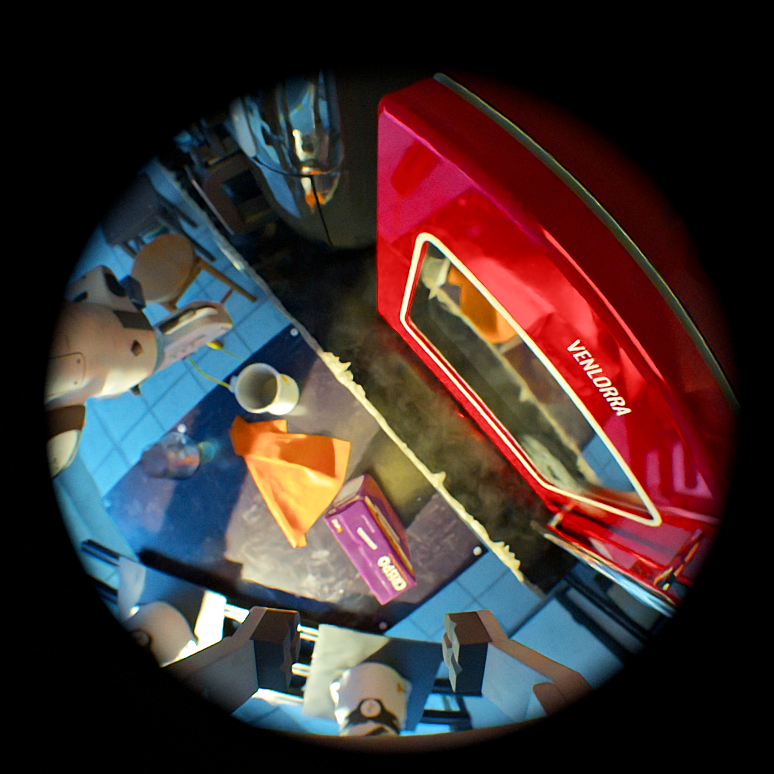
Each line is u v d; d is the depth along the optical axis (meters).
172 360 0.325
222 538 0.569
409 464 0.604
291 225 0.301
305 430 0.596
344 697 0.468
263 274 0.376
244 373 0.481
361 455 0.600
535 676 0.052
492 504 0.373
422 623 1.300
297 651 0.074
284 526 0.568
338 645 0.533
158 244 0.900
